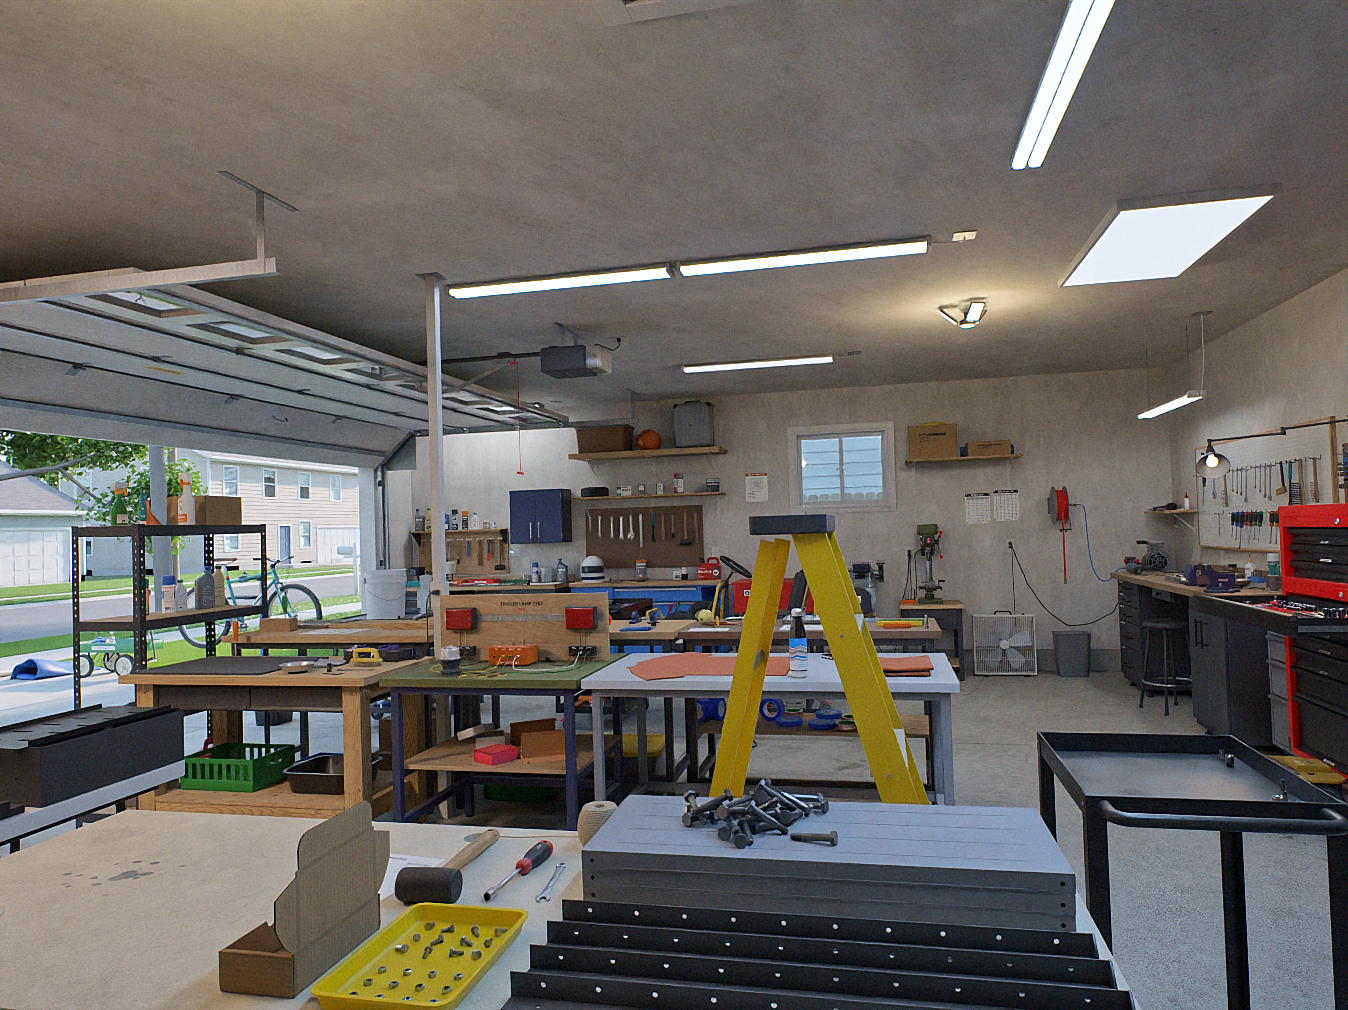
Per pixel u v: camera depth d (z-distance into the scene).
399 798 3.686
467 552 9.132
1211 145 3.110
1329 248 4.382
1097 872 1.642
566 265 4.265
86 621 4.284
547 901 1.448
